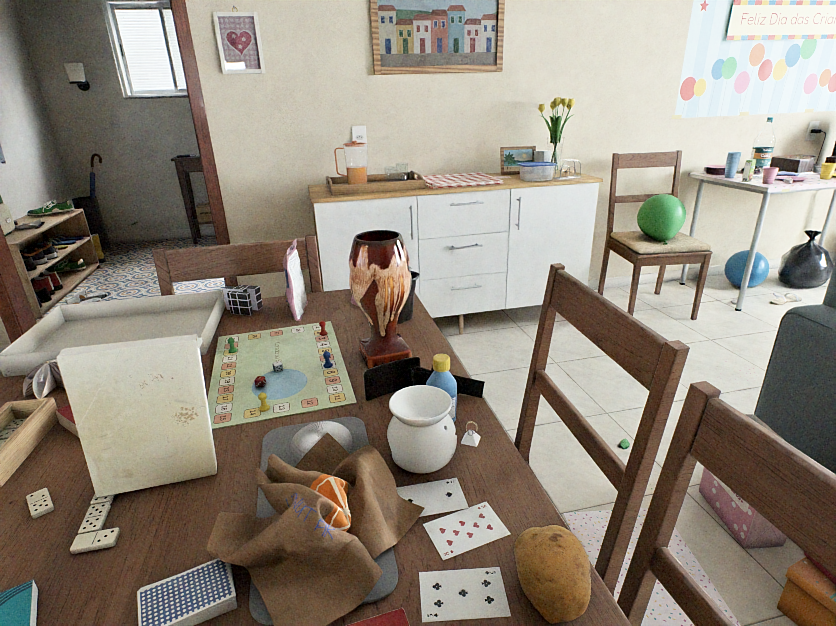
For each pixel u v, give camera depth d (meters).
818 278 3.213
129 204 4.855
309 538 0.507
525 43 2.686
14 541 0.606
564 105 2.673
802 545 0.496
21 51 4.116
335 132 2.644
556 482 1.730
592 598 0.514
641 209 2.812
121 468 0.653
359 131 2.661
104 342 1.105
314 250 1.366
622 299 3.221
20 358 0.973
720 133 3.153
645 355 0.774
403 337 1.087
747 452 0.552
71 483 0.697
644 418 0.772
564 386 2.292
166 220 4.985
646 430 0.767
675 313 2.995
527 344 2.687
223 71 2.411
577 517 1.584
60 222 3.628
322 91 2.555
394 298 0.906
